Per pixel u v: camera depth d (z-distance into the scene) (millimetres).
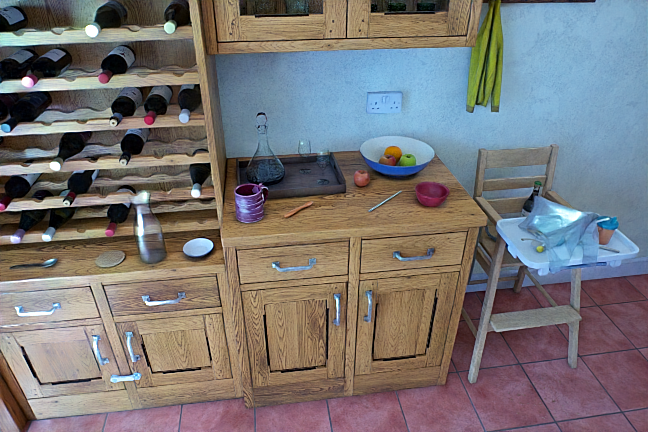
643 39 2010
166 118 1504
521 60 1985
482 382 2128
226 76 1849
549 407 2014
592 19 1933
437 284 1781
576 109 2147
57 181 1774
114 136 1813
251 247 1570
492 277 1965
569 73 2047
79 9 1566
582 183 2378
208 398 2031
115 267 1621
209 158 1598
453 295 1824
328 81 1917
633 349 2291
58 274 1587
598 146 2272
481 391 2087
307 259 1630
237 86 1876
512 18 1885
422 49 1902
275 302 1714
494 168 2255
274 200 1716
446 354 2007
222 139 1882
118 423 1946
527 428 1930
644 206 2521
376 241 1631
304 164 1956
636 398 2048
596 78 2078
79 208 1846
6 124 1405
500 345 2316
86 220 1877
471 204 1695
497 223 1856
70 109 1735
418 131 2094
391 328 1886
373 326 1852
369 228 1570
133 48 1656
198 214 1917
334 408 2015
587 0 1870
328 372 1960
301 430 1926
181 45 1674
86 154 1835
